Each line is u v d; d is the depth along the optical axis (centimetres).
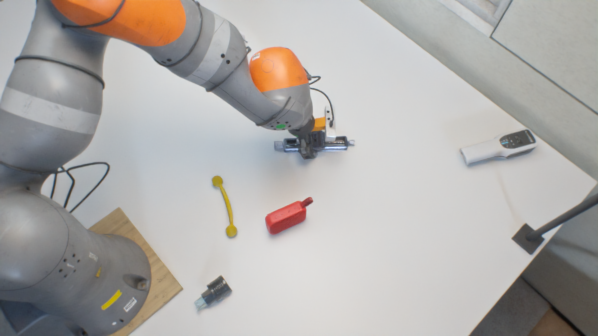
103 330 93.9
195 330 98.8
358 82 131.6
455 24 128.2
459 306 102.8
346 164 118.9
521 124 126.4
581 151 121.5
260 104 84.0
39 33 66.1
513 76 123.6
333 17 143.3
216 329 99.0
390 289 104.1
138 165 117.0
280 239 108.9
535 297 180.4
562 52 107.8
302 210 104.1
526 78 120.6
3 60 131.5
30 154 63.4
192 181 115.3
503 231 111.5
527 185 117.6
